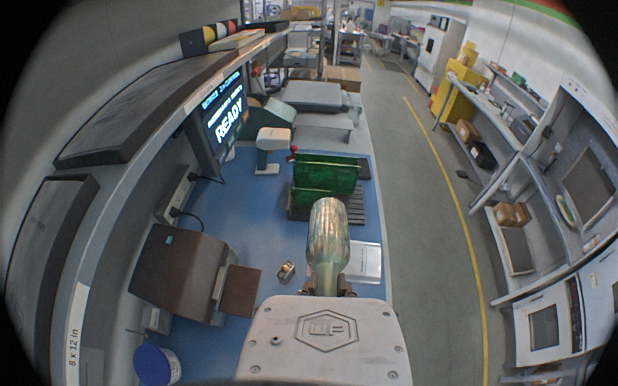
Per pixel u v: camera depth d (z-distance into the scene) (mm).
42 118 97
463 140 2241
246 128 805
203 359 383
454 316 1227
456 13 2524
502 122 1354
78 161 147
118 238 367
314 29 3539
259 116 756
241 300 430
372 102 3034
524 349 739
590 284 332
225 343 418
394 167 2122
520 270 1183
